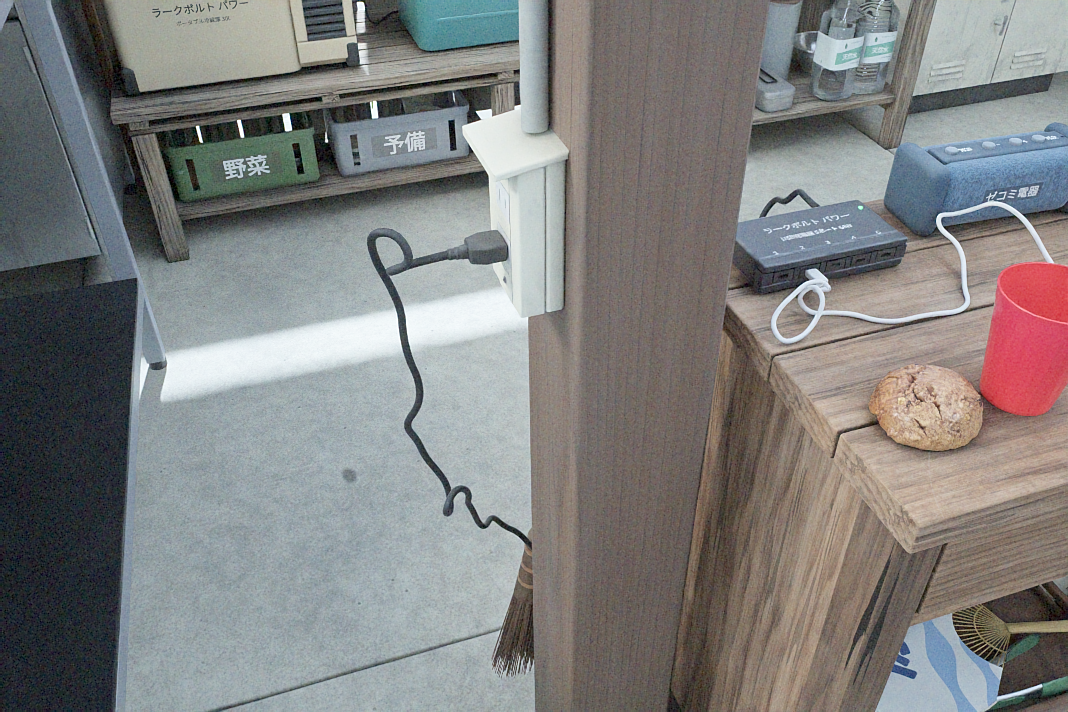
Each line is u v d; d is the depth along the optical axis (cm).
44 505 134.9
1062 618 110.6
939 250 83.6
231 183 231.7
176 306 213.9
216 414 184.6
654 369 69.7
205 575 153.4
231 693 136.5
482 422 181.8
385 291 217.6
